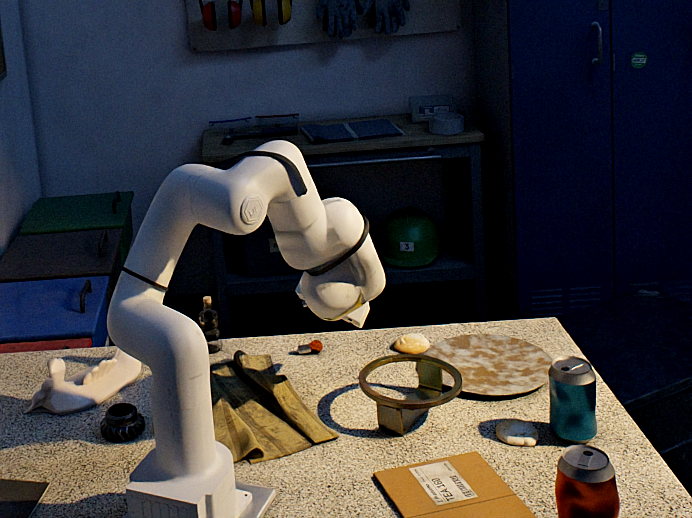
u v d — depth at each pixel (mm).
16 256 2819
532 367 1661
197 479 1300
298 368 1746
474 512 1309
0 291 2579
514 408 1556
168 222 1402
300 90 3521
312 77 3511
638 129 3026
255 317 3676
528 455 1433
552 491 1348
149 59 3527
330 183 3578
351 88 3511
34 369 1835
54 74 3553
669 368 2381
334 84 3512
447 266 3268
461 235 3523
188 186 1375
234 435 1541
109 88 3553
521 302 3143
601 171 3055
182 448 1296
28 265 2742
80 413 1665
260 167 1343
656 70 2991
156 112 3561
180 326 1286
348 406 1608
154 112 3561
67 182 3624
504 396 1593
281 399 1612
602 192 3066
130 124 3573
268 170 1343
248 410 1623
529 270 3123
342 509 1352
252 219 1320
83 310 2398
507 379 1632
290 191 1367
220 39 3480
